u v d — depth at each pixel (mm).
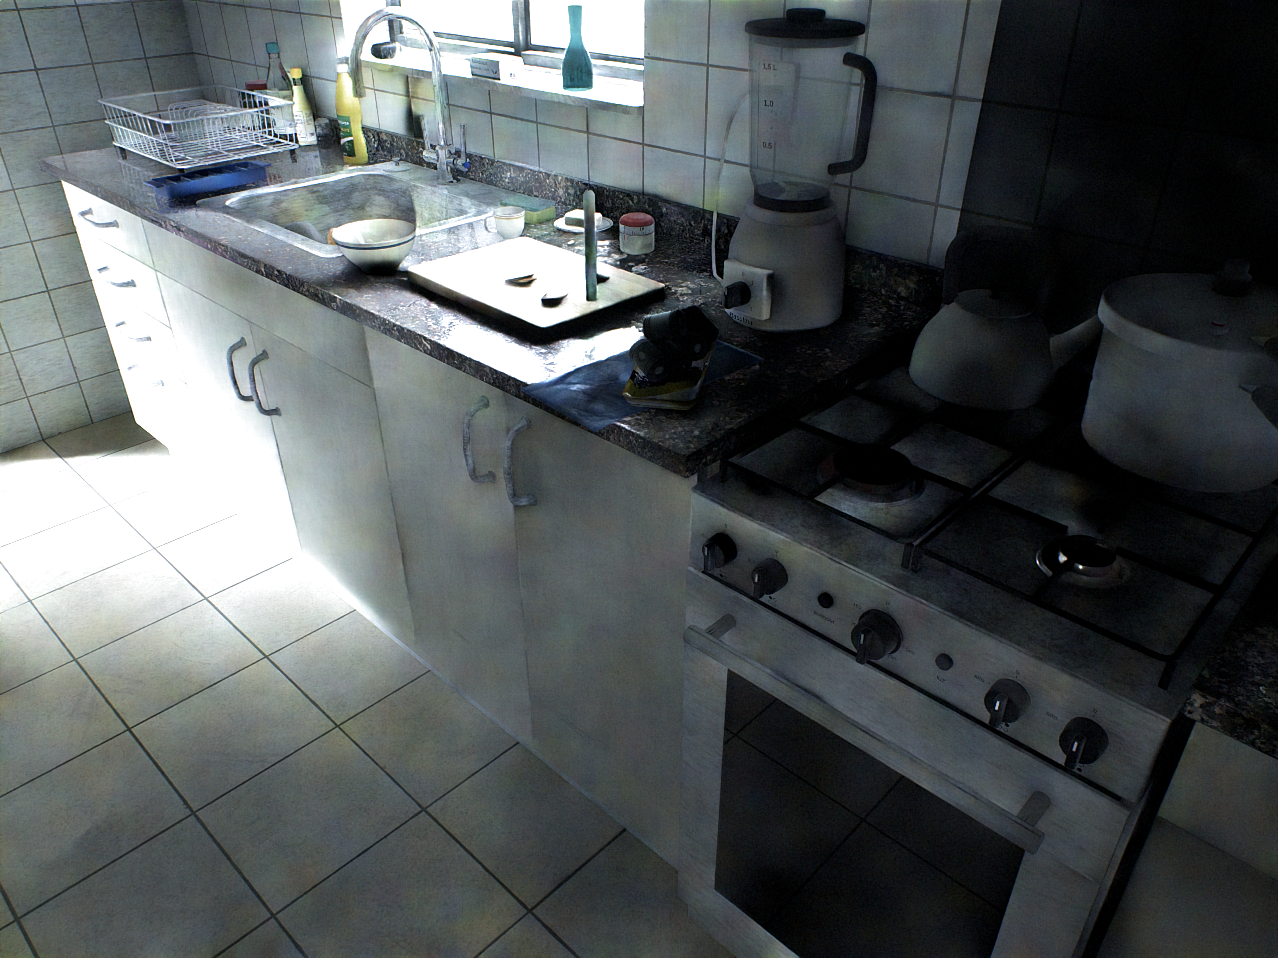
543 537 1410
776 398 1187
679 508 1163
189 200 1994
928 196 1402
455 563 1646
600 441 1223
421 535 1698
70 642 2148
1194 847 839
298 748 1877
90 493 2693
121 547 2466
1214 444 958
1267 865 797
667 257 1661
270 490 2162
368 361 1588
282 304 1740
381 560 1868
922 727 954
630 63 1881
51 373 2912
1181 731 871
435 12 2241
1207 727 788
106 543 2482
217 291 1935
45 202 2736
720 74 1577
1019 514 969
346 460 1803
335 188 2156
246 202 2021
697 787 1291
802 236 1290
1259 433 947
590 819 1730
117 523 2562
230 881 1621
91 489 2712
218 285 1919
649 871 1637
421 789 1790
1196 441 963
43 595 2295
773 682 1003
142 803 1762
